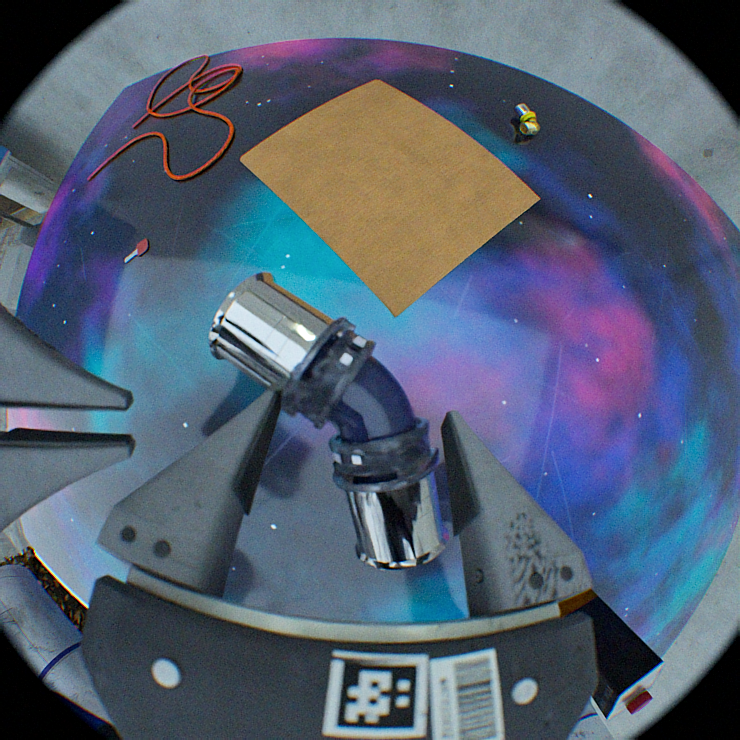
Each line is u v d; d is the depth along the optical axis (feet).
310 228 0.945
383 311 0.934
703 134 0.643
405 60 0.947
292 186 0.945
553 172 0.920
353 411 0.334
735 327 0.865
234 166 0.960
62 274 0.992
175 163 0.972
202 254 0.957
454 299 0.927
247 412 0.309
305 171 0.945
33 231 3.139
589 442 0.905
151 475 0.954
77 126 1.583
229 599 0.938
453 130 0.928
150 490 0.195
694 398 0.882
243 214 0.954
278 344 0.315
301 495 0.934
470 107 0.934
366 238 0.934
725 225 0.865
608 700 0.311
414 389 0.928
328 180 0.942
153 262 0.965
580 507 0.902
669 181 0.892
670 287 0.895
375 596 0.922
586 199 0.914
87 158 1.011
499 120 0.929
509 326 0.921
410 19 0.987
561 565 0.185
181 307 0.956
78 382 0.166
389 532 0.323
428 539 0.334
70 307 0.983
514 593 0.169
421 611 0.915
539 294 0.918
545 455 0.911
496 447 0.917
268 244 0.948
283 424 0.939
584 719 0.457
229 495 0.223
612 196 0.909
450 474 0.323
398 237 0.931
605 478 0.900
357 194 0.938
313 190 0.943
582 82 1.027
